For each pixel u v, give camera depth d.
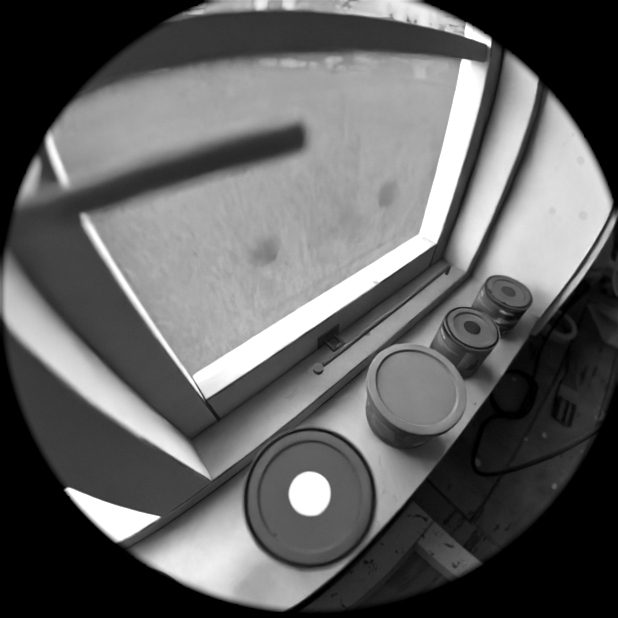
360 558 0.362
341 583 0.336
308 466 0.201
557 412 0.514
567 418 0.501
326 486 0.191
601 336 0.654
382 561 0.355
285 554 0.160
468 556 0.345
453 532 0.396
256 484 0.191
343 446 0.209
